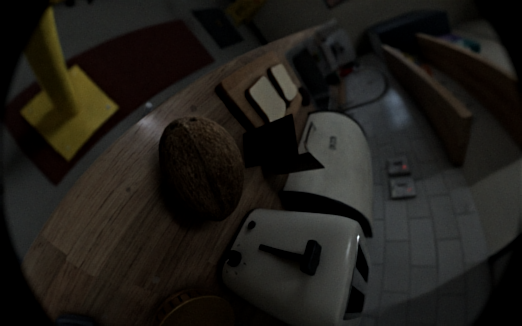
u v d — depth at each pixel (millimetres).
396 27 858
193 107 235
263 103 321
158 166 183
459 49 368
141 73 861
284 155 238
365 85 1101
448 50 457
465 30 597
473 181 276
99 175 127
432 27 684
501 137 233
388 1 1082
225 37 1549
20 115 279
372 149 660
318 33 1207
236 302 223
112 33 677
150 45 908
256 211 269
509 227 128
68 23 413
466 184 288
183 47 1133
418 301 214
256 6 1529
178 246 182
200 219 215
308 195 322
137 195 158
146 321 119
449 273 202
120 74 748
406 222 374
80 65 539
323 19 1594
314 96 1039
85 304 77
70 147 512
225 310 166
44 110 390
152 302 134
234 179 162
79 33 494
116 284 112
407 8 1024
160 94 970
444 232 273
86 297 81
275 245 189
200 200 144
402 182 453
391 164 534
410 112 632
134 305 117
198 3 1295
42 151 390
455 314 129
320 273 135
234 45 1654
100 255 110
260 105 312
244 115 295
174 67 1062
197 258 197
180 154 129
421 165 447
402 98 733
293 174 389
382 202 473
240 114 297
